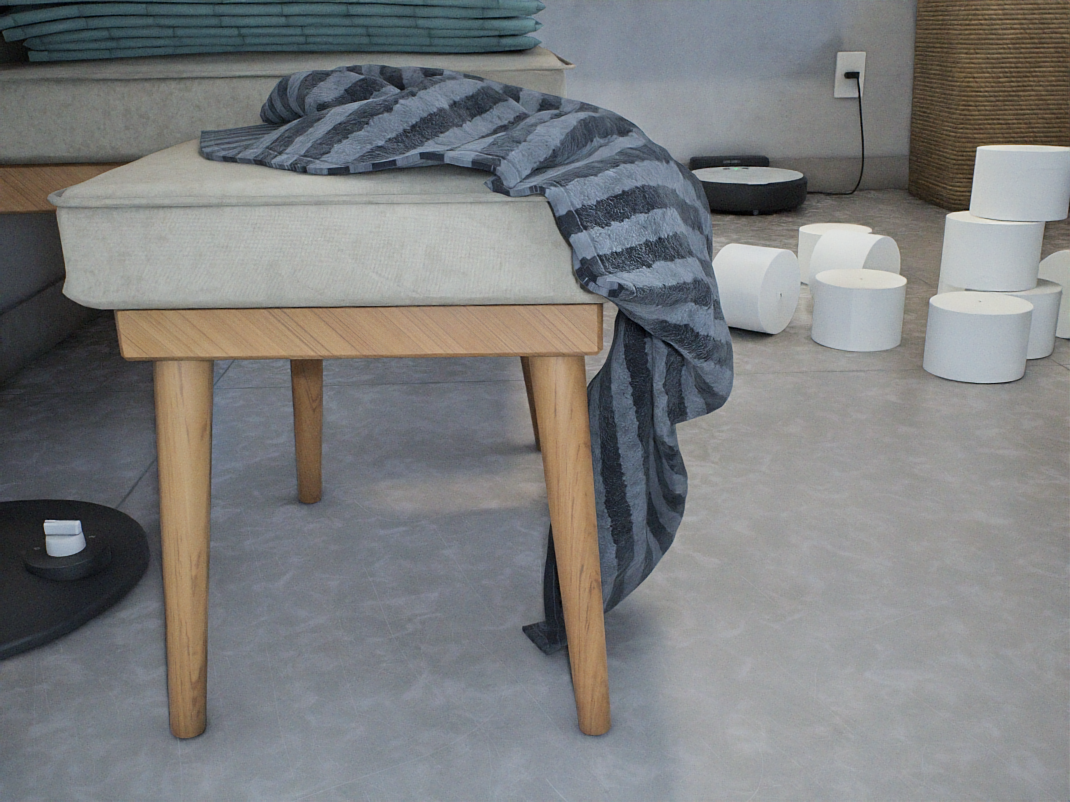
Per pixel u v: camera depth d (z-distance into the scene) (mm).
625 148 617
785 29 2931
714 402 696
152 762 723
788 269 1666
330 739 743
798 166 3048
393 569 974
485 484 1150
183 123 1071
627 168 595
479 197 593
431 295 616
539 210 601
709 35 2928
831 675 806
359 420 1343
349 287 613
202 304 624
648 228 587
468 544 1018
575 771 707
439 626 880
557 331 646
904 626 869
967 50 2557
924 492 1113
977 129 2607
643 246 582
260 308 644
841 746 727
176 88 1059
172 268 612
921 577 944
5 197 1108
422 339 649
